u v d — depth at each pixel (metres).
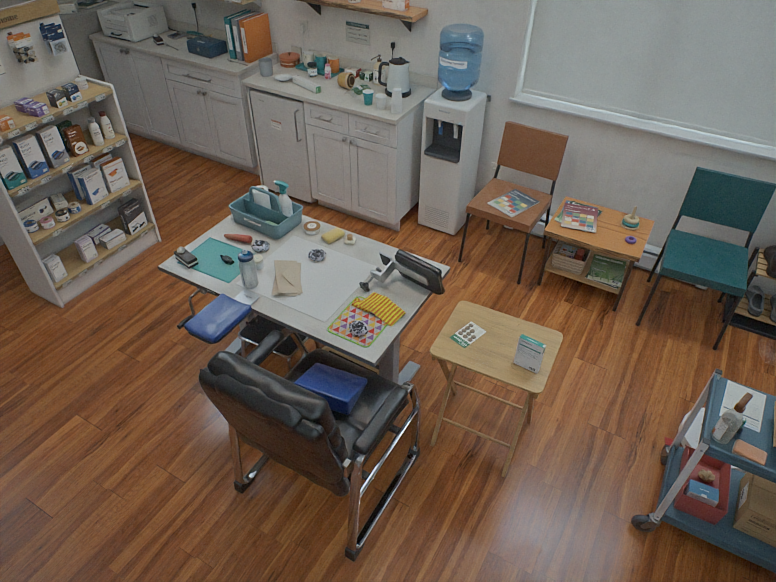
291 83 3.974
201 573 2.344
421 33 3.756
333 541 2.449
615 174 3.638
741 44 2.981
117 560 2.380
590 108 3.576
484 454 2.777
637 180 3.588
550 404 3.008
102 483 2.645
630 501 2.597
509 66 3.585
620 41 3.263
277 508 2.560
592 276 3.578
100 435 2.842
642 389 3.089
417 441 2.675
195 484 2.645
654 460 2.759
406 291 2.568
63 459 2.738
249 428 2.042
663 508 2.336
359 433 2.276
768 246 3.413
